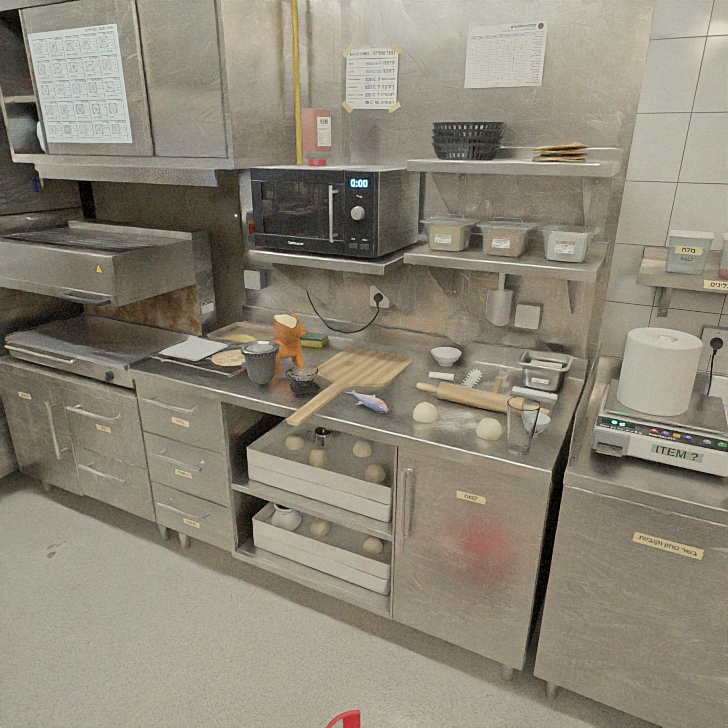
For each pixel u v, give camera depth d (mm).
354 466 2126
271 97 2117
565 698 1870
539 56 1818
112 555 2503
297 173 1896
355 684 1914
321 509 2000
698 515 1379
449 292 2194
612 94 1767
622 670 1620
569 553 1575
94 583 2345
